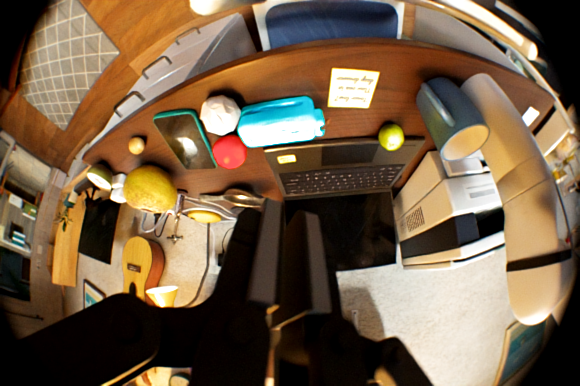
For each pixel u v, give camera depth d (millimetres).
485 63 94
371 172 368
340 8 243
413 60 140
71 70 415
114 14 301
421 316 441
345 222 454
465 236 208
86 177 728
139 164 328
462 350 301
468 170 235
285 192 463
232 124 212
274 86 197
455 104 126
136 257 720
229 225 768
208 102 190
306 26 295
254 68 172
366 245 435
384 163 335
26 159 797
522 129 72
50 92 421
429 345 377
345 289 564
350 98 209
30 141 630
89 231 834
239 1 92
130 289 717
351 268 433
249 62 164
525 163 72
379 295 523
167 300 452
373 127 259
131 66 620
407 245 446
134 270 685
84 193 984
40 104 424
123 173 354
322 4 240
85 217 918
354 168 356
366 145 284
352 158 322
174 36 552
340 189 449
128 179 278
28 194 1466
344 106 223
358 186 434
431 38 408
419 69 148
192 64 267
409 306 472
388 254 421
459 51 108
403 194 460
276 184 448
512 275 81
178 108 212
